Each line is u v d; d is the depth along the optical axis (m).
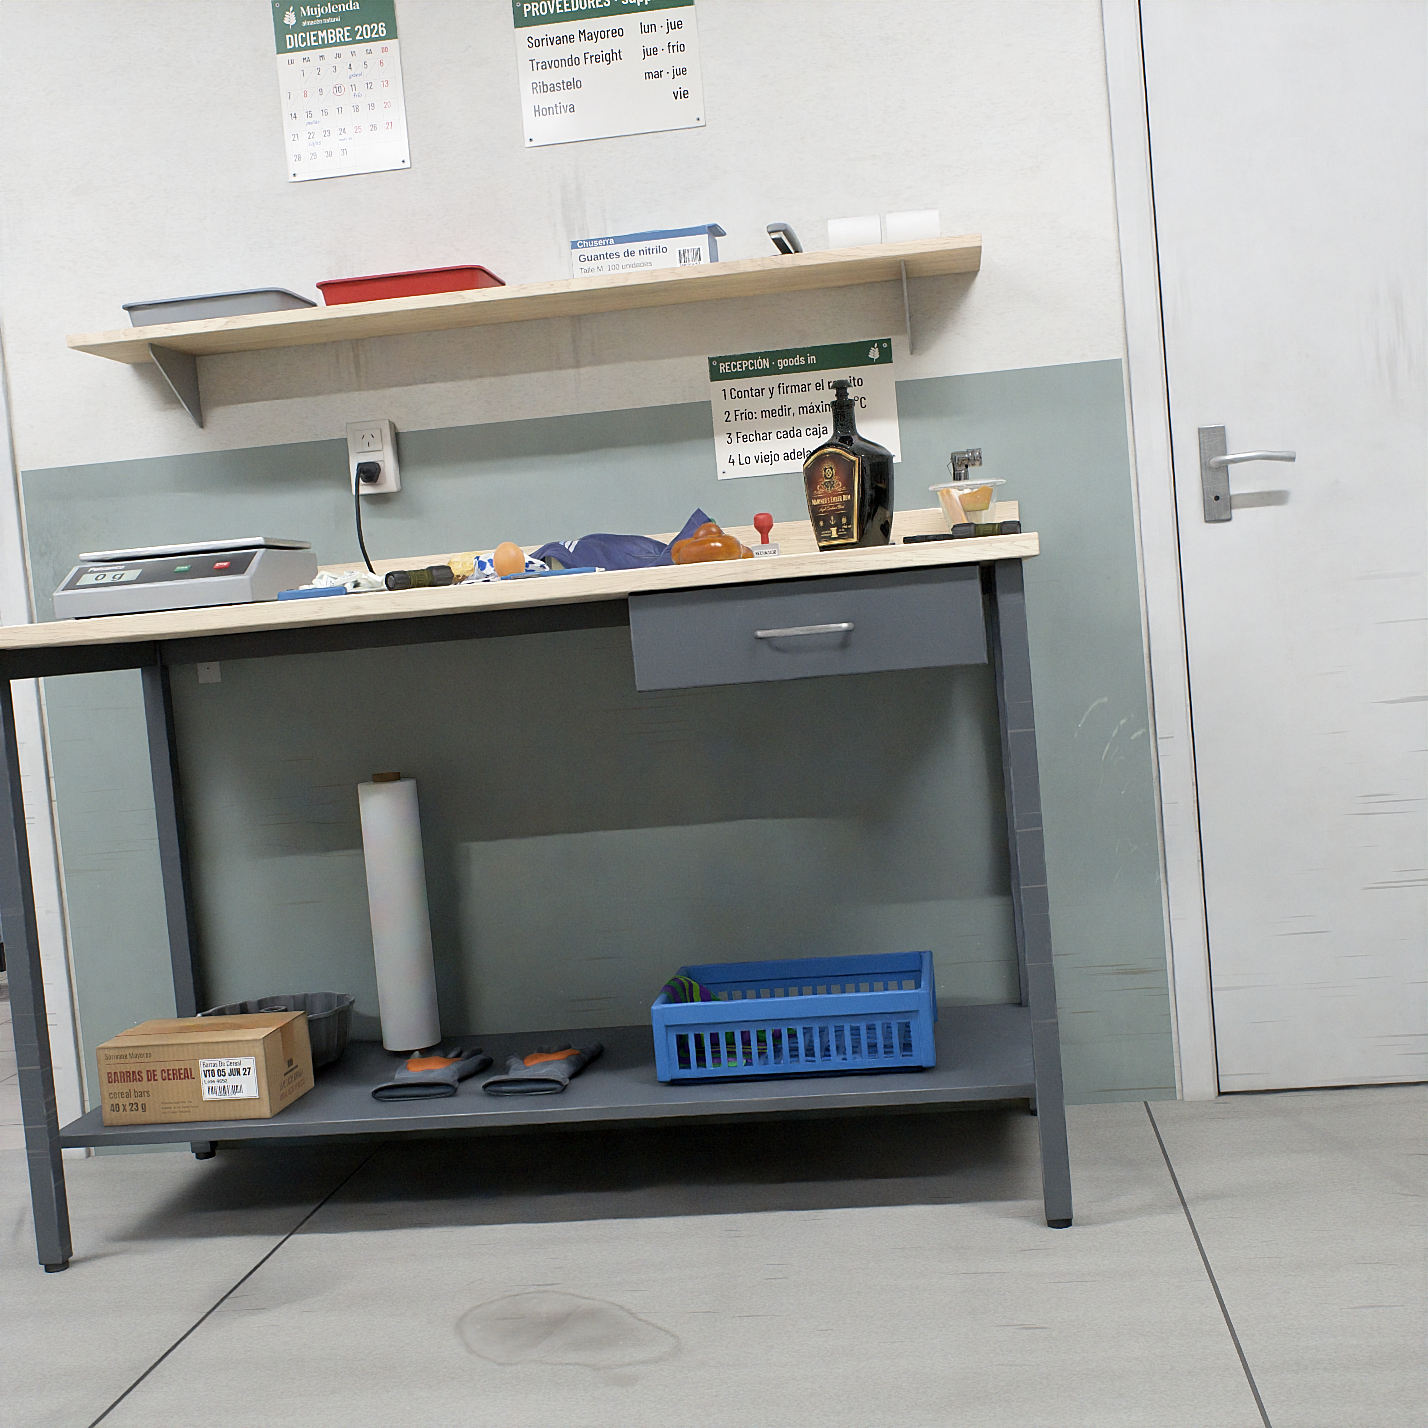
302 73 3.111
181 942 3.181
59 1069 3.274
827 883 3.097
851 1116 3.118
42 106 3.174
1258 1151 2.742
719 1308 2.309
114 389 3.192
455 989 3.188
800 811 3.094
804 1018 2.665
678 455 3.079
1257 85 2.931
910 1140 2.952
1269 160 2.936
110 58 3.154
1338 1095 2.993
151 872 3.241
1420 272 2.920
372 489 3.108
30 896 2.659
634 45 3.041
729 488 3.073
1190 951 3.018
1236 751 3.004
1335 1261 2.286
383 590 2.749
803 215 3.029
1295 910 3.009
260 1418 2.098
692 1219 2.659
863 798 3.080
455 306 2.901
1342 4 2.907
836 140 3.015
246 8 3.119
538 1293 2.416
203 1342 2.347
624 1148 3.047
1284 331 2.951
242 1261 2.647
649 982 3.145
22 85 3.176
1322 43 2.915
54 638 2.580
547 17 3.055
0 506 3.217
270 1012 3.024
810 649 2.464
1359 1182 2.567
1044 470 3.008
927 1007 2.636
